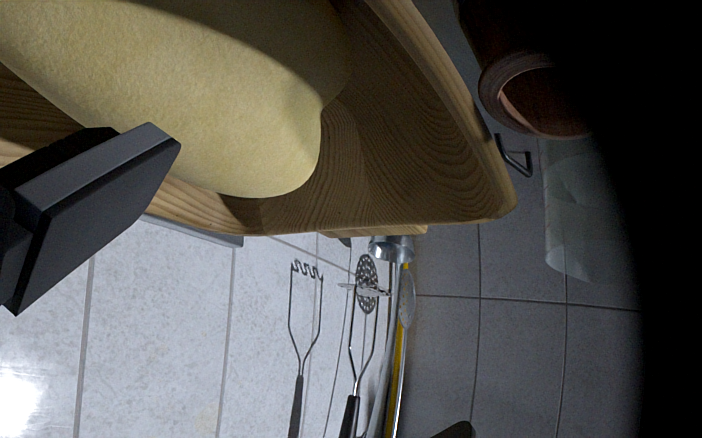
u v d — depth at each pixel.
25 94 0.321
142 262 0.491
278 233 0.433
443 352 0.792
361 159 0.333
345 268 0.743
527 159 0.449
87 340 0.461
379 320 0.840
